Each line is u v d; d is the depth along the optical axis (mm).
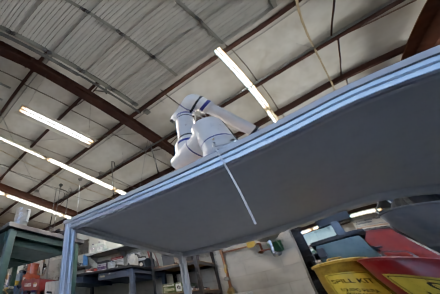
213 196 1057
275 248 1986
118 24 2660
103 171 6863
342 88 500
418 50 2901
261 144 681
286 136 628
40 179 7455
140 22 2613
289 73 3575
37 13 2522
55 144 5982
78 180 7306
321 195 1036
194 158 1050
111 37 2843
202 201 1103
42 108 5018
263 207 1159
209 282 2357
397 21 2749
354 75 3209
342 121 587
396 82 431
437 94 498
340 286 1252
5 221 10590
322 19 2707
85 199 8141
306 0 2565
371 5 2619
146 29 2701
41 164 6735
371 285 1161
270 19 2697
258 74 3769
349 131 620
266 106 4152
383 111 539
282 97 4084
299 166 824
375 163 766
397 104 519
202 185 974
